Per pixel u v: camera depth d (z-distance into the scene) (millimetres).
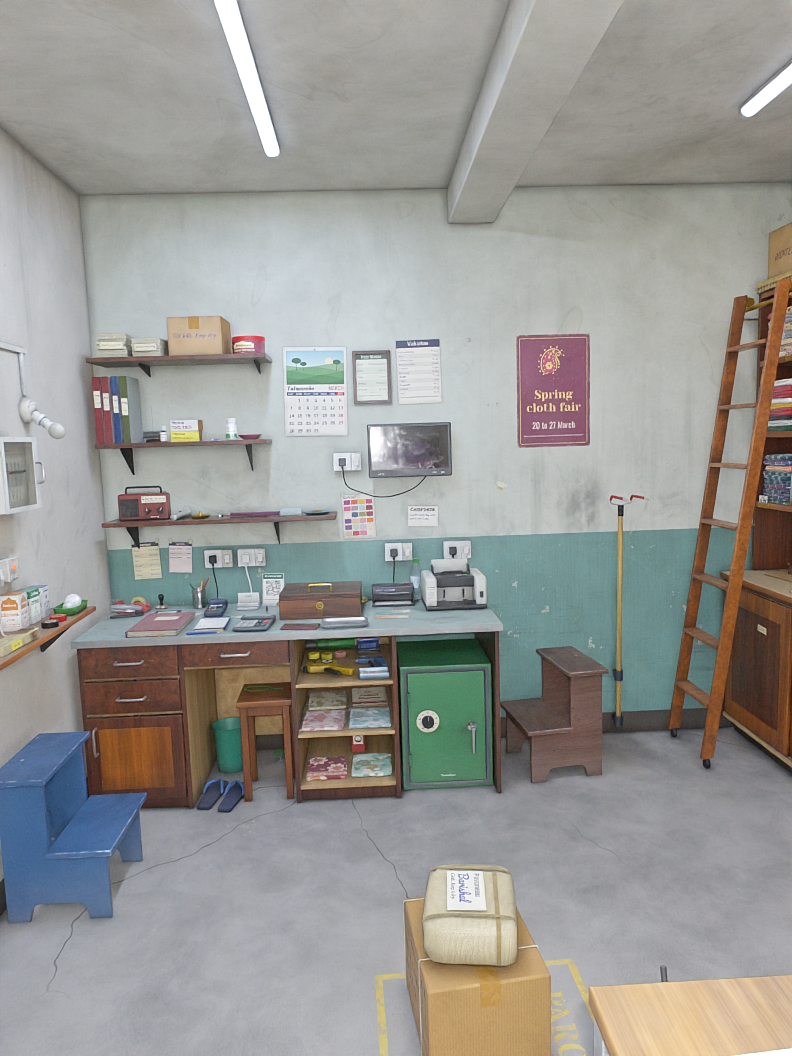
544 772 3285
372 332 3520
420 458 3514
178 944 2289
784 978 825
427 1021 1735
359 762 3341
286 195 3430
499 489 3635
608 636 3749
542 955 2189
